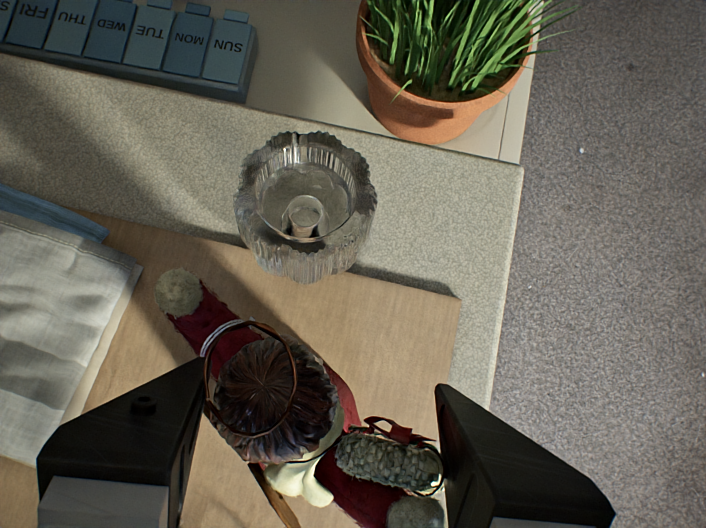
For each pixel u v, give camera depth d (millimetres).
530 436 1223
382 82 392
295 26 493
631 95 1415
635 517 1192
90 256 320
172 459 128
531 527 130
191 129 359
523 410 1235
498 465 144
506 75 406
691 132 1397
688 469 1217
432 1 325
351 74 484
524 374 1253
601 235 1330
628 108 1407
